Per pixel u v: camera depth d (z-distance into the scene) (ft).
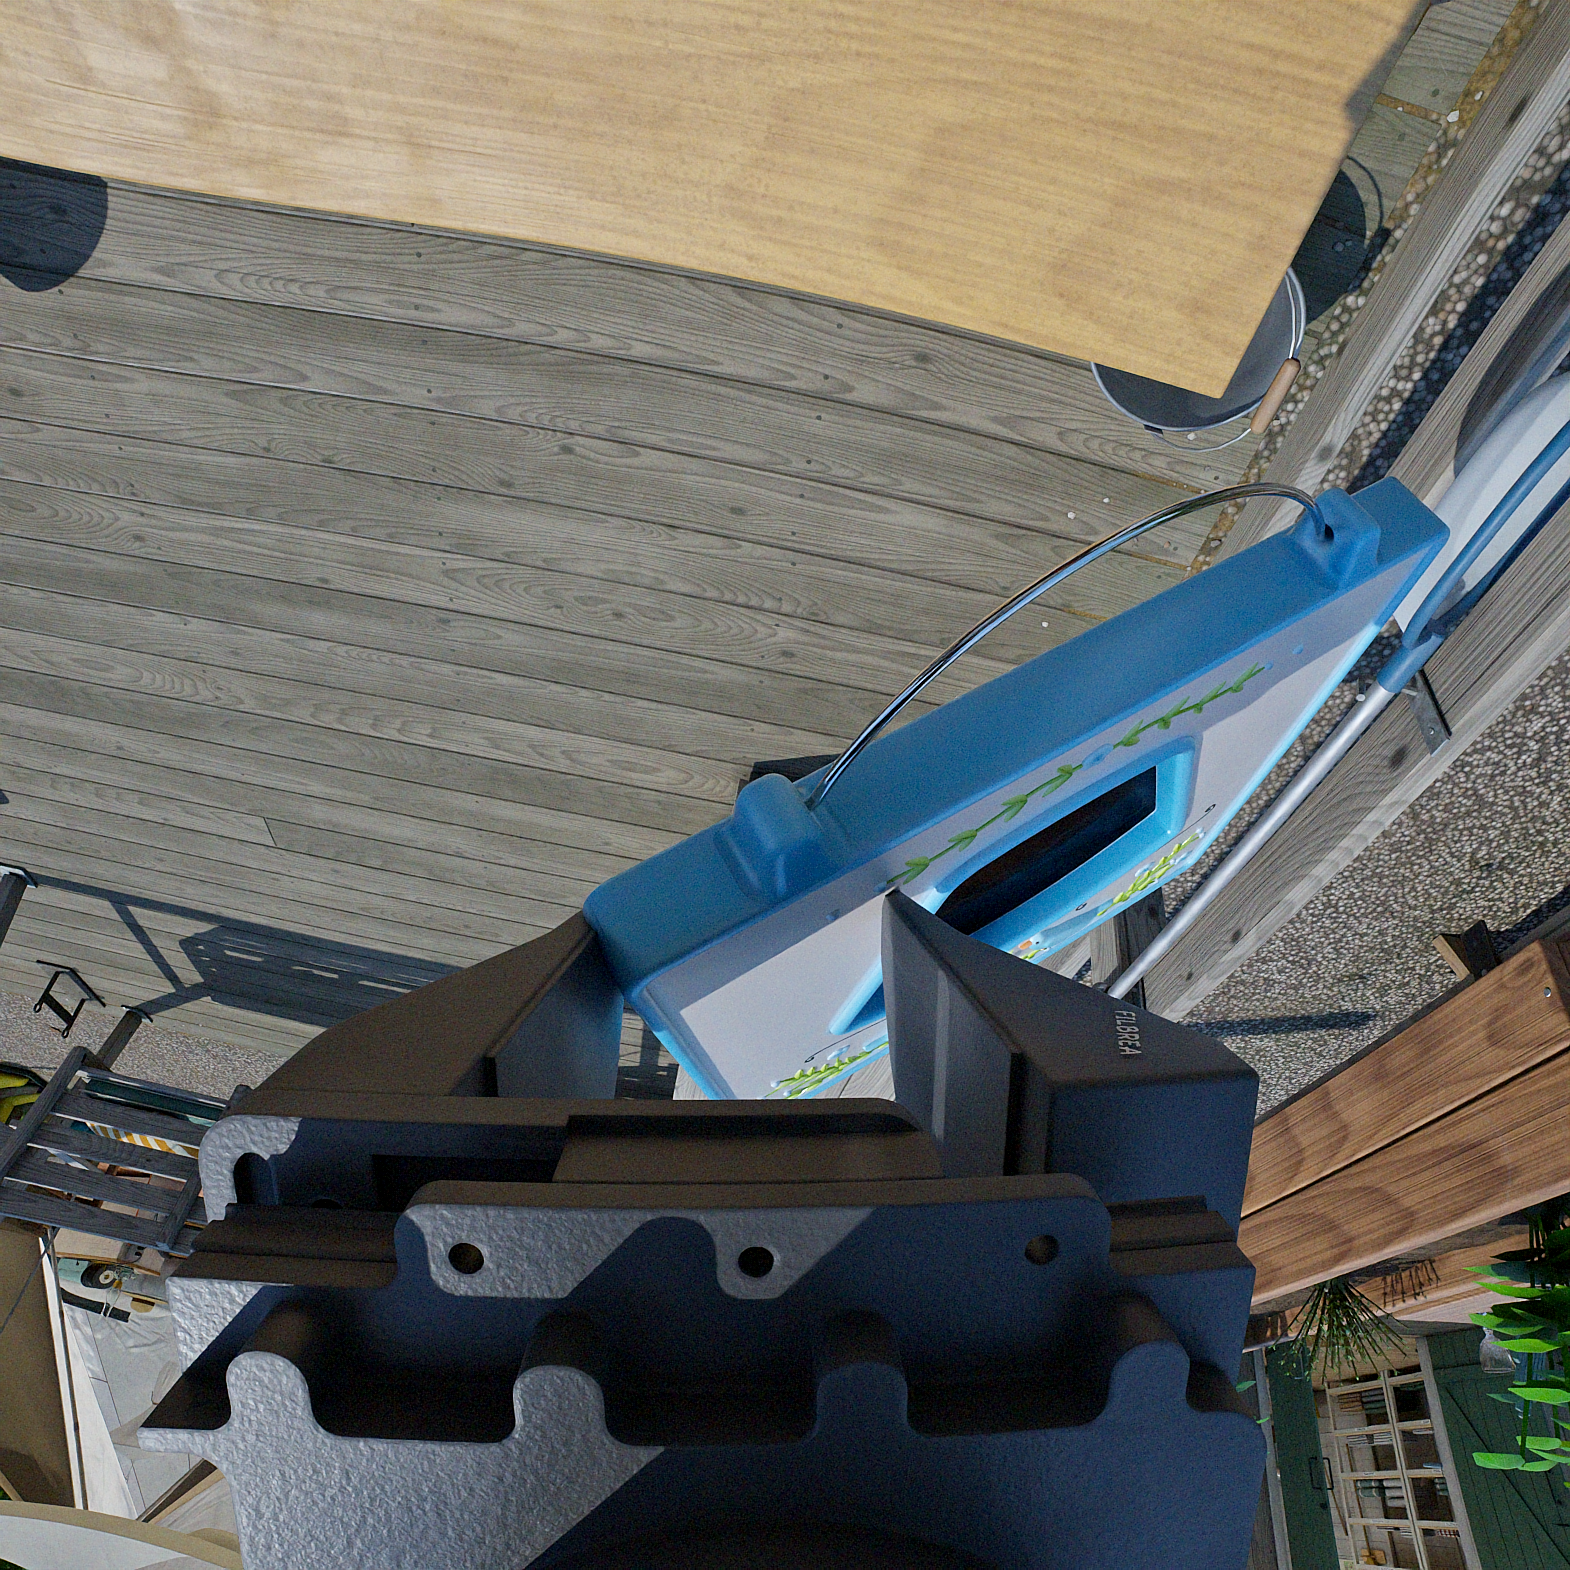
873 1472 0.197
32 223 3.848
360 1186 0.239
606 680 5.984
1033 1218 0.209
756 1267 0.211
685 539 5.084
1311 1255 2.345
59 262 3.984
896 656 5.610
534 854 7.599
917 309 1.301
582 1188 0.211
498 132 1.143
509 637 5.760
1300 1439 18.147
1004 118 1.086
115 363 4.400
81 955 10.372
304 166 1.183
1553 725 5.436
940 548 4.979
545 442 4.667
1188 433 4.292
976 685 5.729
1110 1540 0.204
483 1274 0.204
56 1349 15.990
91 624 5.934
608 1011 0.454
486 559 5.294
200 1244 0.212
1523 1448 1.769
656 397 4.430
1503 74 2.606
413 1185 0.246
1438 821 6.262
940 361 4.162
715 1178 0.225
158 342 4.294
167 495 5.050
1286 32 0.973
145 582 5.599
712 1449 0.193
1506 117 2.567
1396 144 3.201
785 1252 0.207
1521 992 1.859
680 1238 0.205
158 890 8.826
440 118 1.130
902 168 1.148
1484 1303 7.545
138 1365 25.804
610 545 5.154
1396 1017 8.511
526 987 0.346
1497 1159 1.825
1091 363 3.387
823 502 4.825
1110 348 1.313
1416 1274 2.531
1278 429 4.213
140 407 4.594
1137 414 3.560
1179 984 3.861
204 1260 0.207
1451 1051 2.028
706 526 5.005
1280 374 2.992
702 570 5.240
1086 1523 0.202
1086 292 1.252
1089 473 4.531
